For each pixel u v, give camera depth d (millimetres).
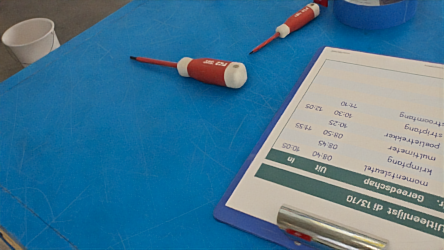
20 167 542
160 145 532
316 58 604
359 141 482
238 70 564
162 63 639
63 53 724
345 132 495
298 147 489
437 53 577
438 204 412
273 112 544
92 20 2938
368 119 504
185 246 425
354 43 621
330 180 450
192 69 597
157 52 684
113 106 602
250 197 449
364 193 432
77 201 488
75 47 733
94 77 660
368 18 628
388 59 576
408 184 432
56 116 605
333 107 527
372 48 606
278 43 651
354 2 626
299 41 646
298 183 453
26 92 658
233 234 426
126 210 468
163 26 739
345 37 635
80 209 479
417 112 500
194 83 612
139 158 522
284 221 408
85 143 556
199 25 724
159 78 633
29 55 2351
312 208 429
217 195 464
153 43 705
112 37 738
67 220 471
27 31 2508
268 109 549
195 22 733
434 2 663
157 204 467
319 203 432
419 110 502
